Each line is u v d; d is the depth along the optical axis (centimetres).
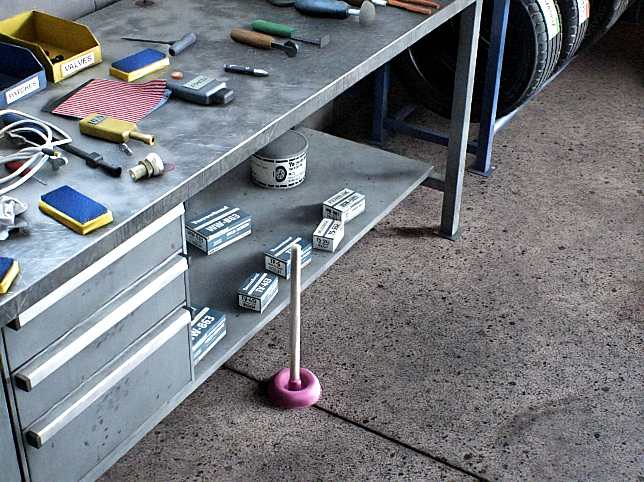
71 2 248.1
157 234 183.6
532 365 272.4
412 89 382.5
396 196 304.2
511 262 313.5
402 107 381.9
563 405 259.2
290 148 303.6
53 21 225.7
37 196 174.4
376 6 255.1
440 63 393.1
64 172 181.6
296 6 247.8
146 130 195.9
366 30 241.4
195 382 232.7
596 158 371.4
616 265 313.1
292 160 301.8
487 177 357.8
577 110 405.0
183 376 206.7
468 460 242.4
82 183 178.4
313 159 322.7
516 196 347.3
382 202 301.1
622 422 254.4
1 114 192.9
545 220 334.6
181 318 195.5
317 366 270.5
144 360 192.5
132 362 185.3
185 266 190.6
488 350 277.4
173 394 205.6
